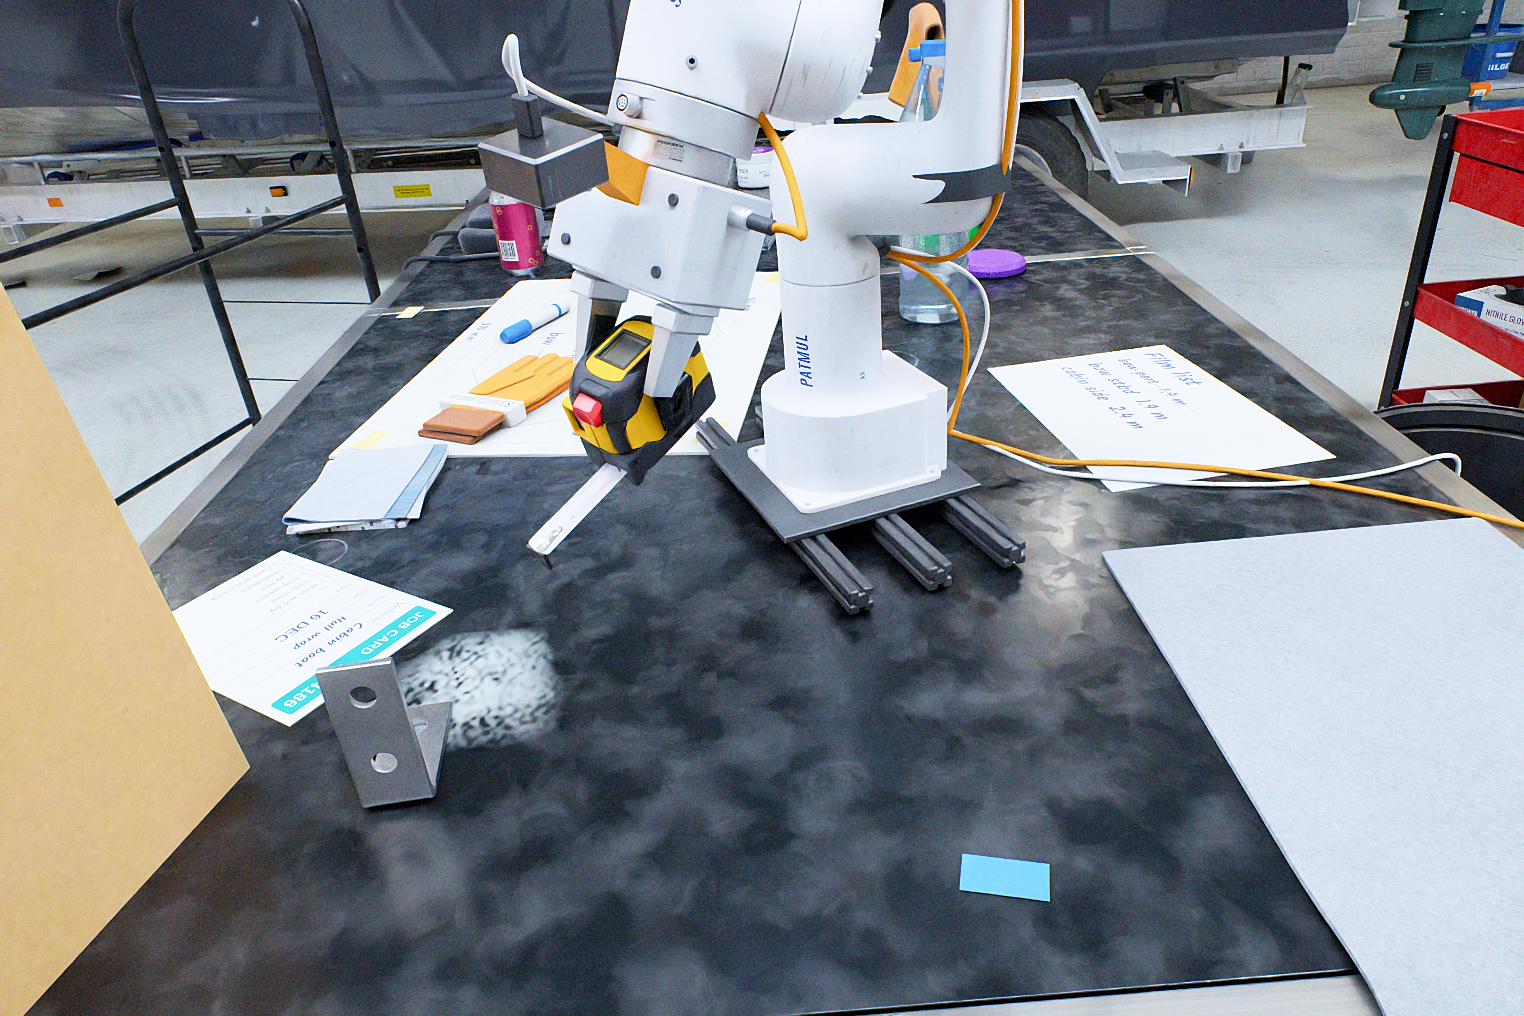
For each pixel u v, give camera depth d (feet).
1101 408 3.405
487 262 5.589
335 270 16.237
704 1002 1.608
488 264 5.551
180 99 12.135
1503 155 6.647
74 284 16.641
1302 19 12.125
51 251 18.884
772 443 2.827
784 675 2.302
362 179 13.988
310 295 15.087
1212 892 1.719
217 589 2.789
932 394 2.775
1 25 11.862
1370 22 12.974
